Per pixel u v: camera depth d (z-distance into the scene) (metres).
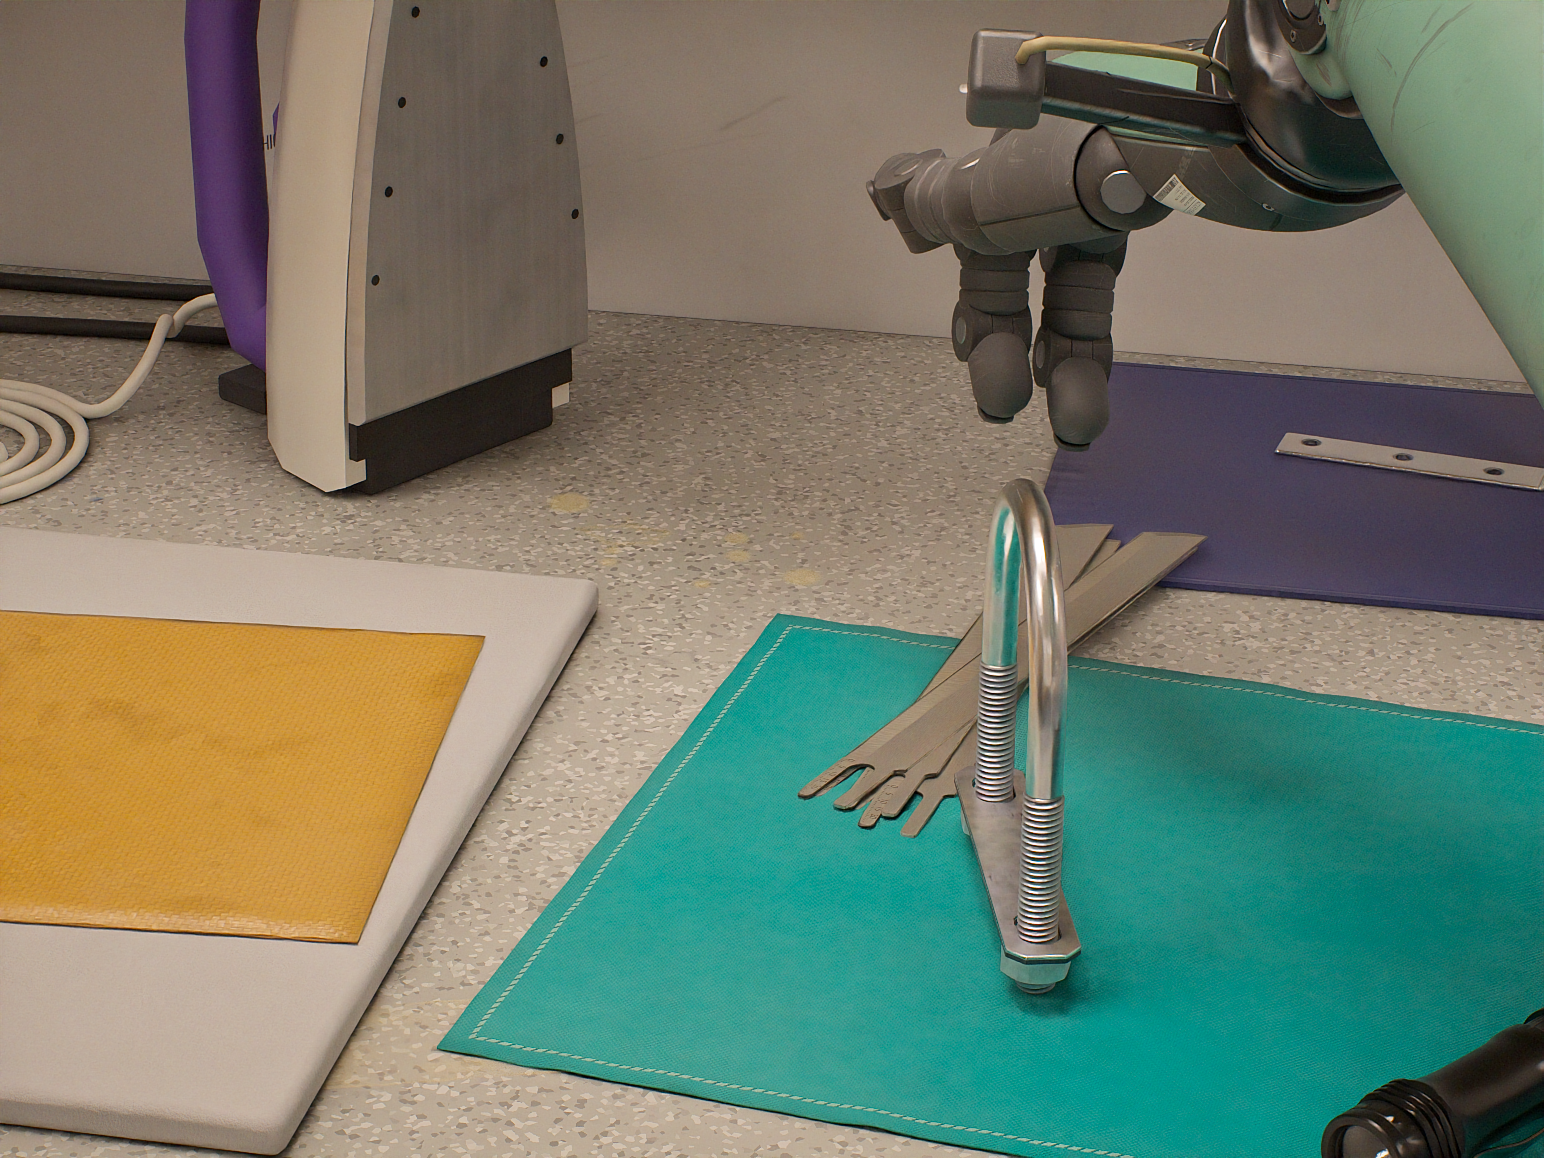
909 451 1.345
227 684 1.127
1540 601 1.223
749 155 1.448
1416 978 0.996
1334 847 1.064
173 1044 0.936
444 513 1.287
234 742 1.090
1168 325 1.443
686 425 1.367
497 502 1.297
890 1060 0.954
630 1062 0.952
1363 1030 0.970
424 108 1.253
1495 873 1.051
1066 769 1.108
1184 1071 0.950
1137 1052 0.959
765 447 1.347
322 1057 0.936
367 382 1.269
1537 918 1.028
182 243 1.510
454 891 1.037
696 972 0.994
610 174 1.462
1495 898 1.038
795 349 1.442
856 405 1.387
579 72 1.448
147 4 1.471
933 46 1.416
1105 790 1.095
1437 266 1.412
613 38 1.439
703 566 1.247
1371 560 1.252
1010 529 1.007
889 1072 0.948
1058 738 0.954
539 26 1.285
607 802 1.088
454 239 1.282
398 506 1.292
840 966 0.998
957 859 1.055
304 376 1.291
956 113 1.425
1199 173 0.961
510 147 1.291
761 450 1.345
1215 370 1.419
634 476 1.320
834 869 1.047
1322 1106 0.937
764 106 1.439
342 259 1.262
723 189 1.456
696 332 1.459
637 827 1.070
